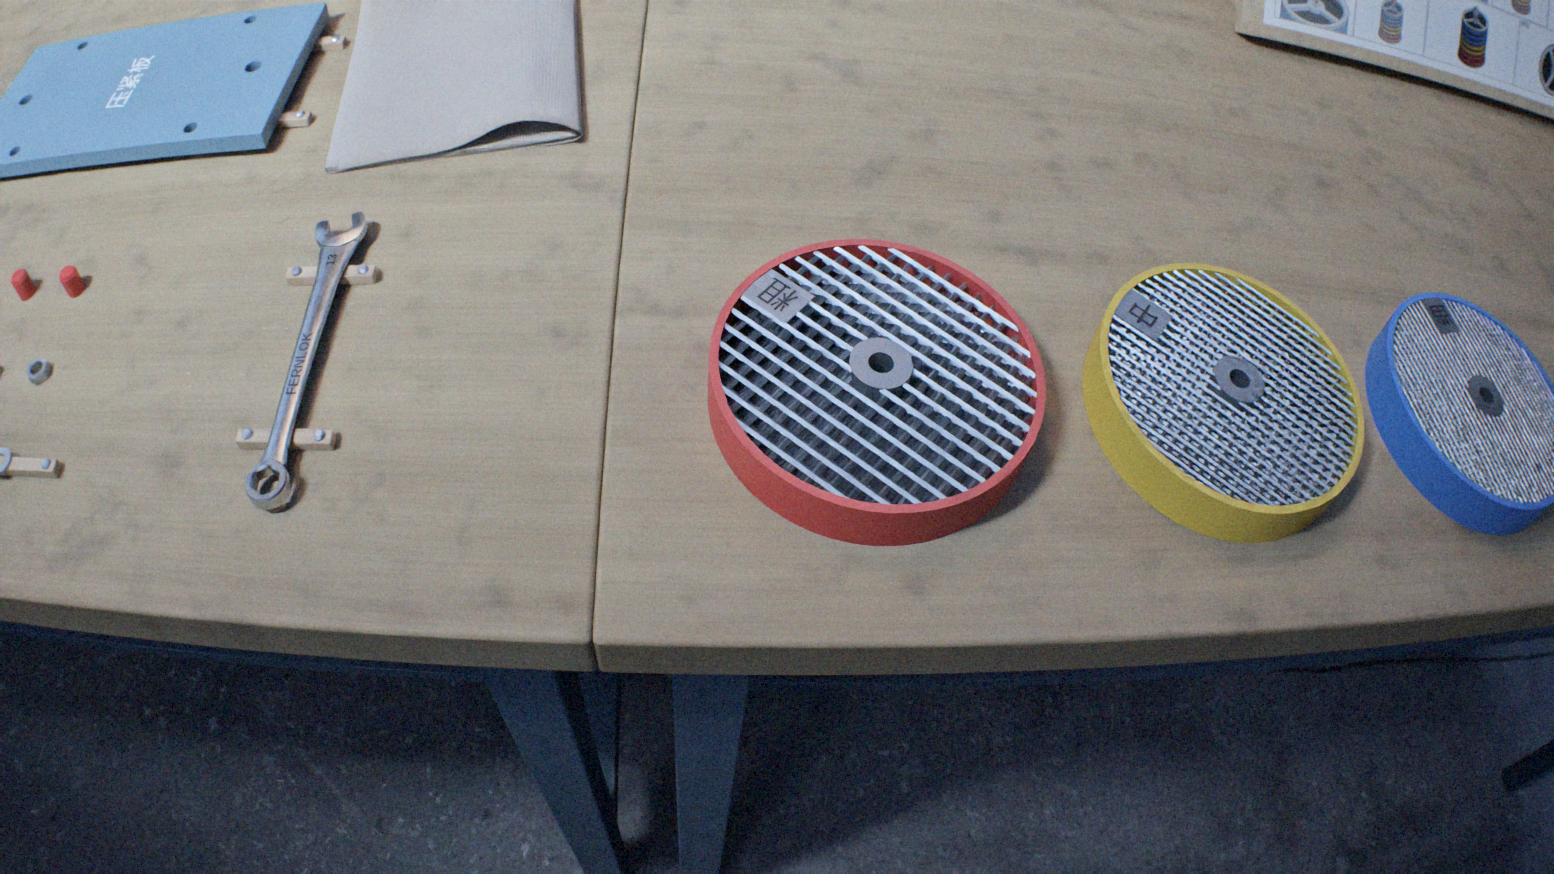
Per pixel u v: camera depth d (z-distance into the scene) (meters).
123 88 0.565
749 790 1.167
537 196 0.544
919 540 0.442
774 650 0.419
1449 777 1.191
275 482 0.439
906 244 0.540
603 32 0.630
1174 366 0.474
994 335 0.480
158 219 0.525
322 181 0.545
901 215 0.552
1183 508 0.449
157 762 1.107
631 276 0.516
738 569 0.433
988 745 1.212
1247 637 0.434
